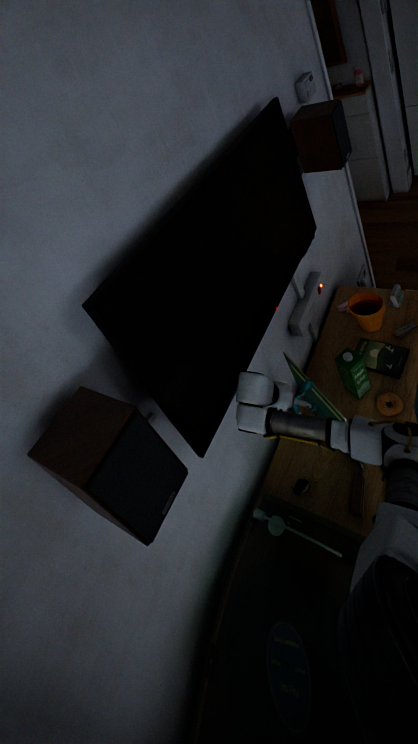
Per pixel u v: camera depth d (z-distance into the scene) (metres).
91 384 0.821
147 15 0.945
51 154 0.747
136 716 0.947
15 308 0.693
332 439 0.850
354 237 2.245
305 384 1.169
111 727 0.896
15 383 0.692
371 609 0.434
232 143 1.132
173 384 0.915
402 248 2.901
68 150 0.776
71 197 0.781
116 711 0.902
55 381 0.755
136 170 0.918
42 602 0.746
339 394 1.517
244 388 0.978
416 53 2.917
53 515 0.750
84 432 0.656
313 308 1.641
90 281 0.818
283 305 1.532
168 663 1.019
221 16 1.191
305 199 1.518
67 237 0.775
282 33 1.517
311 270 1.753
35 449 0.664
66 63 0.771
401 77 3.069
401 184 3.400
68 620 0.791
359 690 0.436
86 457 0.615
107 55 0.851
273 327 1.466
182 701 1.064
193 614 1.092
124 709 0.919
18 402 0.696
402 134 3.277
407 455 0.704
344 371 1.420
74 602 0.797
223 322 1.077
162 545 0.991
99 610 0.845
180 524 1.046
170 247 0.905
